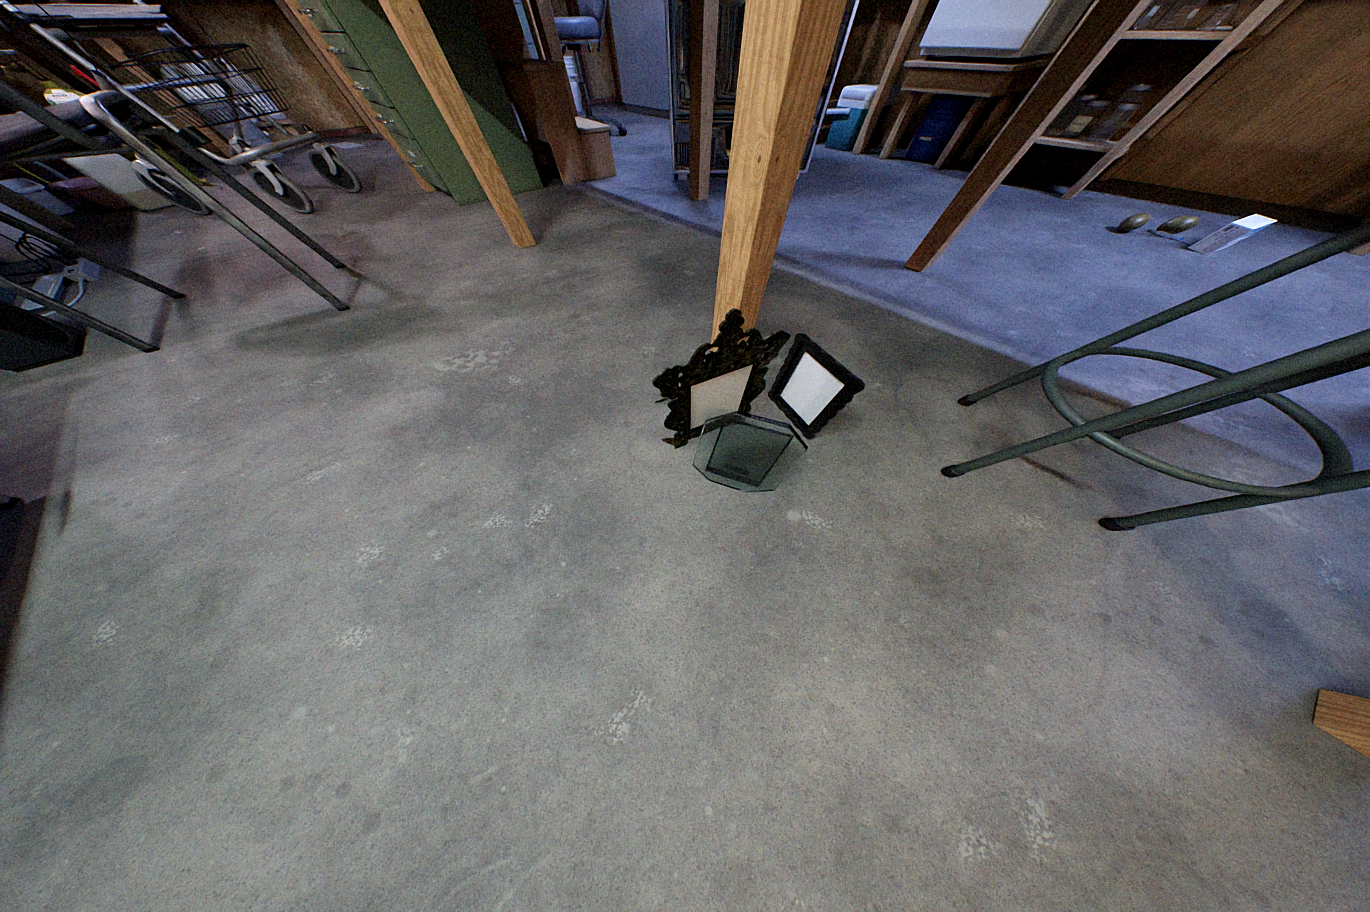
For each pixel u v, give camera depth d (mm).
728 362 422
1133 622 454
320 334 899
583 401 729
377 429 687
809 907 313
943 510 559
